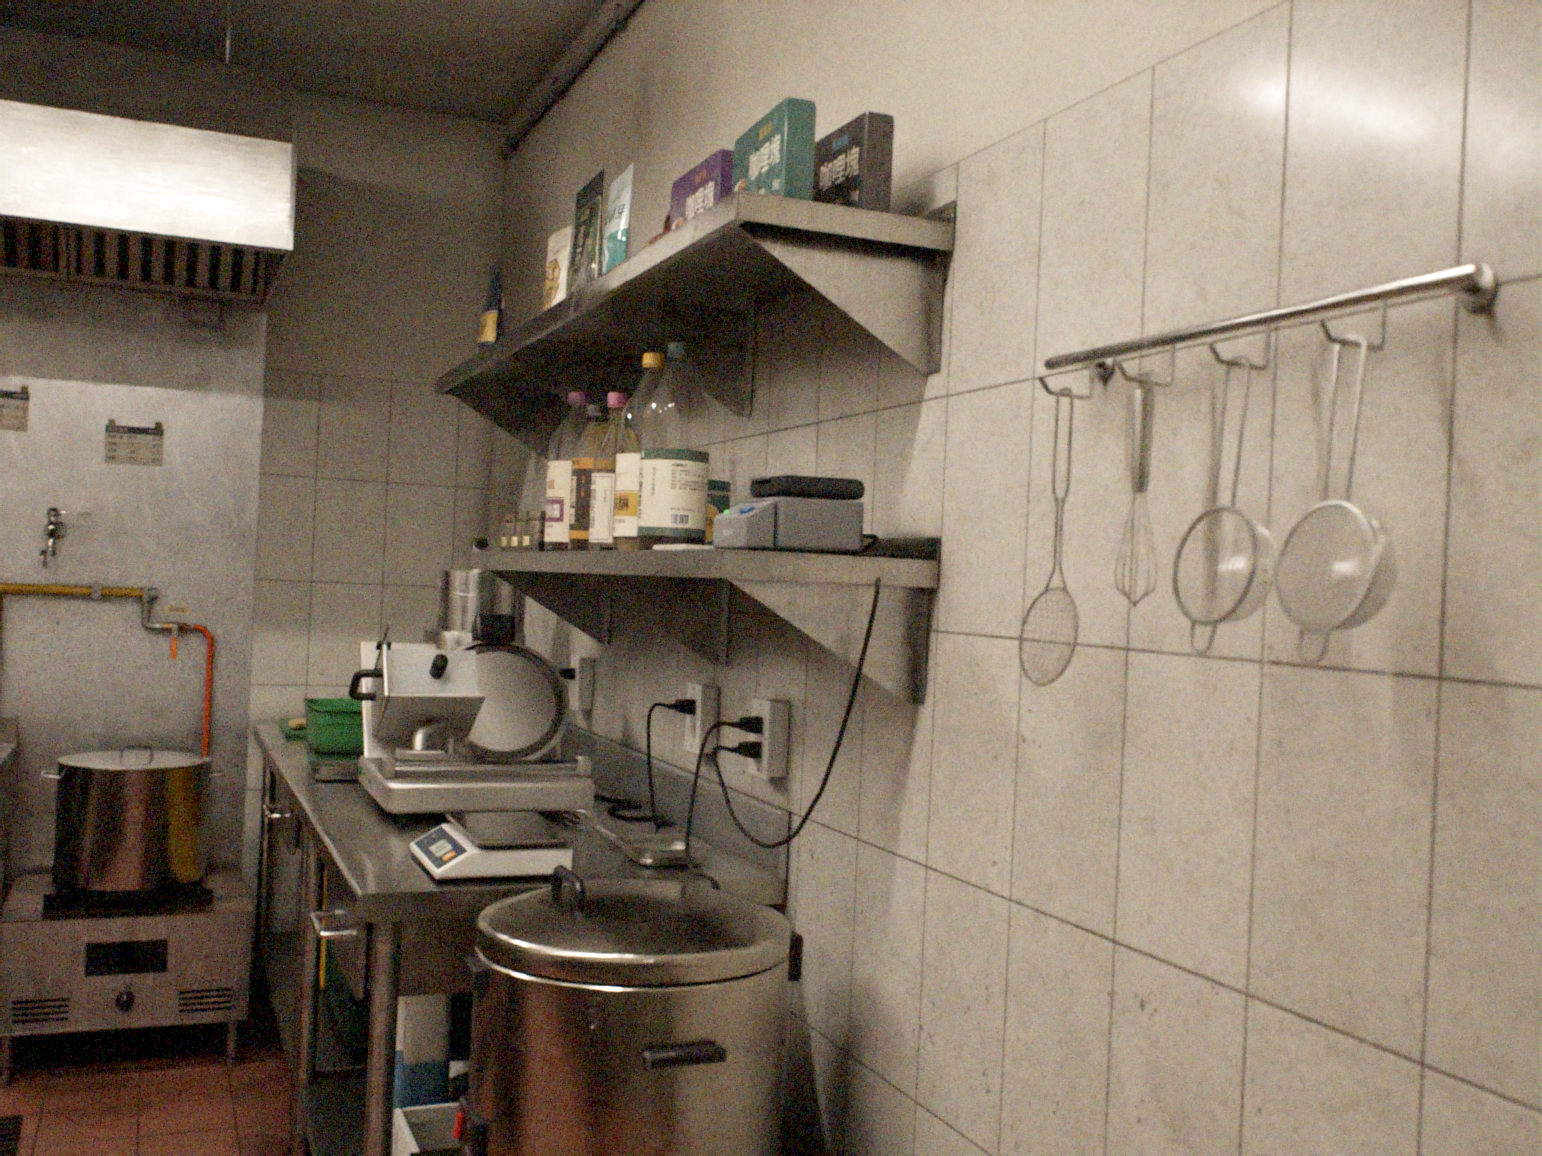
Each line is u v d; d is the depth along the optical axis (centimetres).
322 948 363.1
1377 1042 118.9
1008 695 172.1
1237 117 139.3
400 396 435.3
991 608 176.4
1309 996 126.0
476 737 280.8
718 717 259.0
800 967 198.1
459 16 360.4
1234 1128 133.9
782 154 183.4
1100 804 154.7
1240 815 134.9
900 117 203.9
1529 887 106.5
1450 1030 112.4
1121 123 156.3
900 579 186.1
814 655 222.7
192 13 366.4
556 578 319.7
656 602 253.7
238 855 419.6
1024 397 171.6
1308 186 130.2
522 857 216.6
